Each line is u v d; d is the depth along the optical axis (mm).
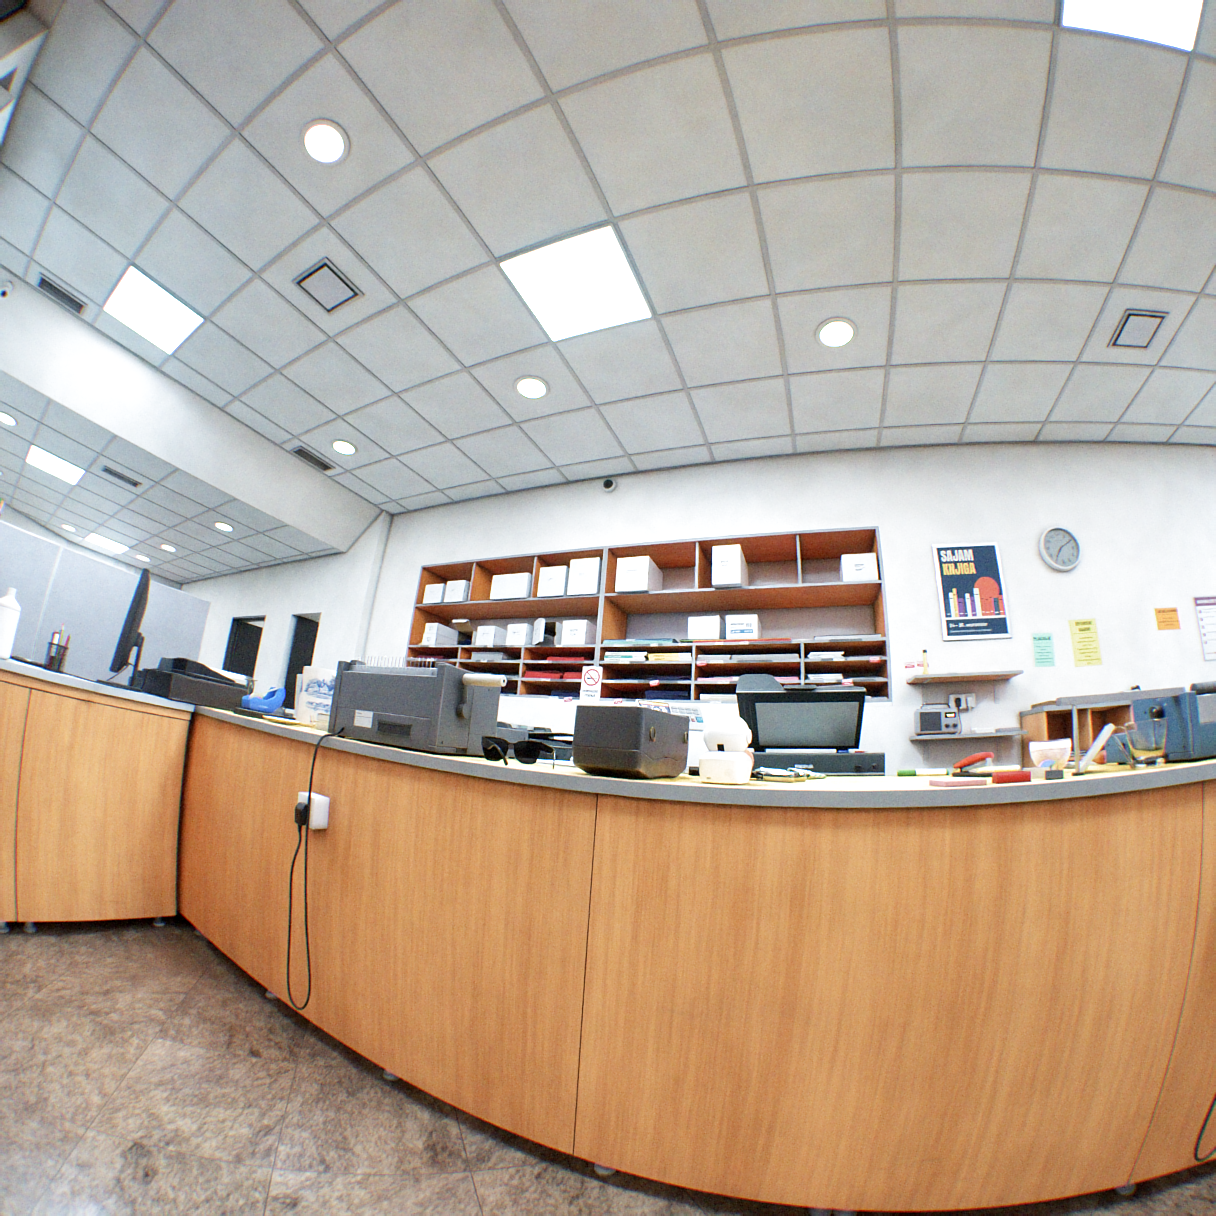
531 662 3658
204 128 1061
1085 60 630
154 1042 640
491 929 855
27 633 1711
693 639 3308
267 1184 409
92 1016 597
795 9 840
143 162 1088
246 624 5510
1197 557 2044
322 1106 683
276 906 1079
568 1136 662
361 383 2820
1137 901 467
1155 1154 248
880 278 1857
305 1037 925
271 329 2272
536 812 897
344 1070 840
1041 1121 392
